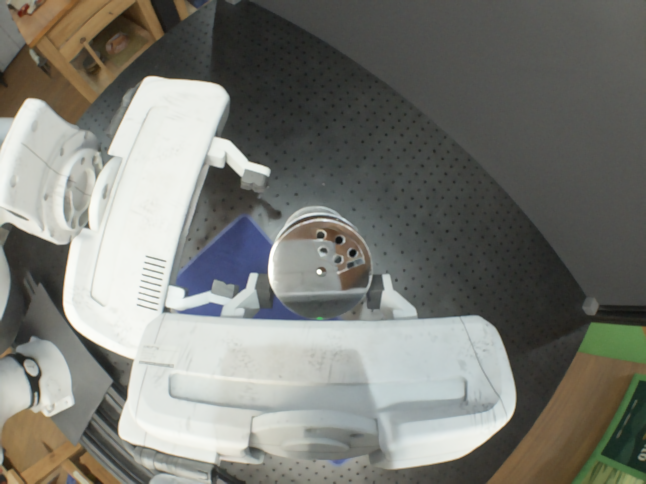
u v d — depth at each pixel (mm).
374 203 612
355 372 136
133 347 162
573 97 326
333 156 613
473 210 638
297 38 638
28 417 1091
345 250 181
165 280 176
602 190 403
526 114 435
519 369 614
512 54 356
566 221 550
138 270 170
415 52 504
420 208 623
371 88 642
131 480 445
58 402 427
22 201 107
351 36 573
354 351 146
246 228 576
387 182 620
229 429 110
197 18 618
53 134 121
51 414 418
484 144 587
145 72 587
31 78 1333
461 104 541
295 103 617
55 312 463
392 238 609
